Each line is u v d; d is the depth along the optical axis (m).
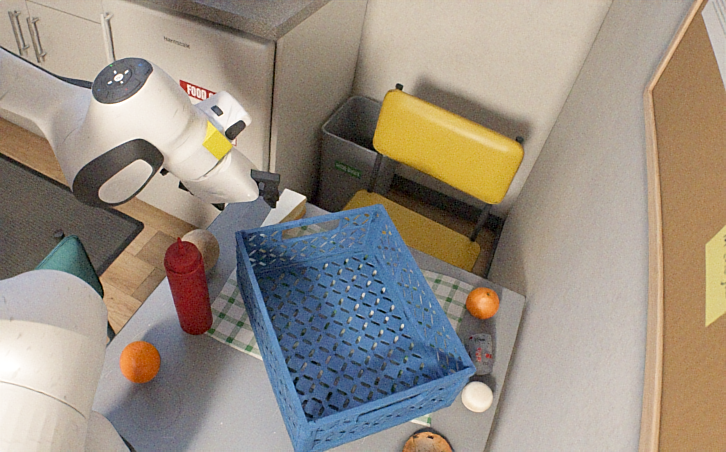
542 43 1.534
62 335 0.375
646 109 0.614
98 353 0.410
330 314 0.866
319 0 1.301
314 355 0.810
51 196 1.853
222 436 0.708
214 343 0.805
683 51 0.553
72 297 0.403
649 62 0.740
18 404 0.328
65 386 0.362
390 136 1.314
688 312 0.337
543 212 1.226
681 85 0.524
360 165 1.735
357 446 0.732
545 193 1.312
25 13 1.498
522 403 0.706
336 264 0.949
